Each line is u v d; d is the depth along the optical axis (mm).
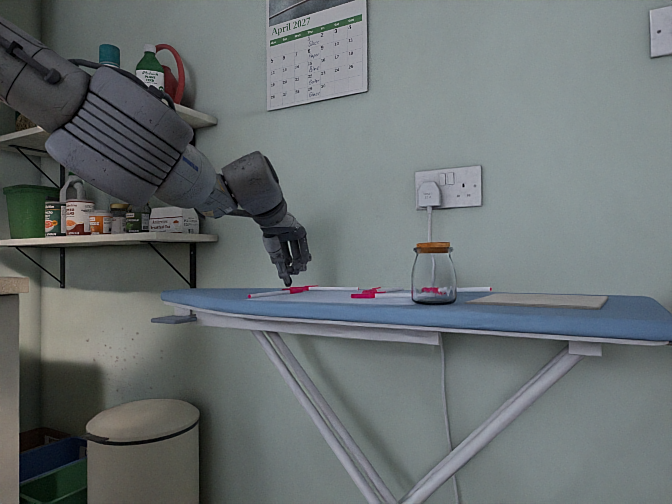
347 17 1163
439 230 1053
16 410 1190
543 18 953
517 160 974
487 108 1004
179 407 1281
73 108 409
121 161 415
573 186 923
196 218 1367
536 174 956
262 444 1286
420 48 1078
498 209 991
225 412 1352
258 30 1307
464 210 1026
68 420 1716
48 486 1350
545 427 943
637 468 867
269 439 1275
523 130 969
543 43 952
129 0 1574
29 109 412
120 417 1198
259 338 964
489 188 1001
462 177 1020
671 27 842
